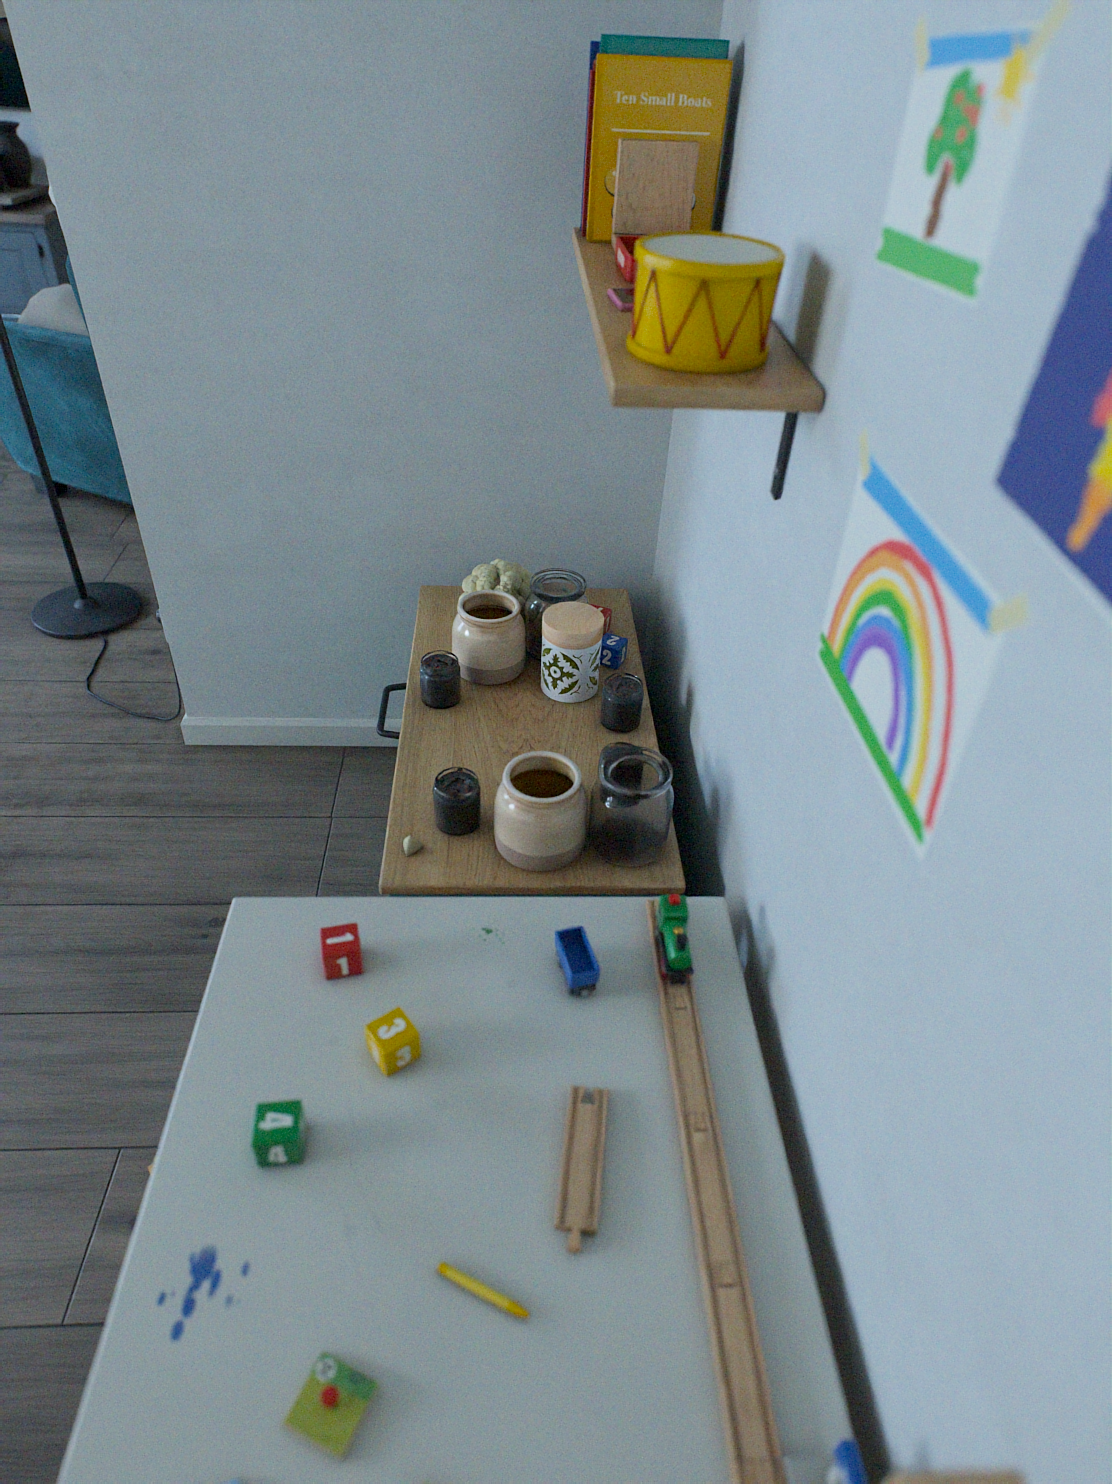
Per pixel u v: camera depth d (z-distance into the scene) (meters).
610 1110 0.985
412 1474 0.744
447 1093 0.992
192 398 1.734
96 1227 1.377
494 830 1.337
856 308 0.865
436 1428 0.767
